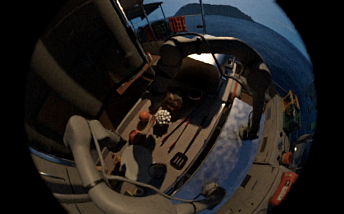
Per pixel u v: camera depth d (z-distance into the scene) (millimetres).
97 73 326
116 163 442
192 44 150
